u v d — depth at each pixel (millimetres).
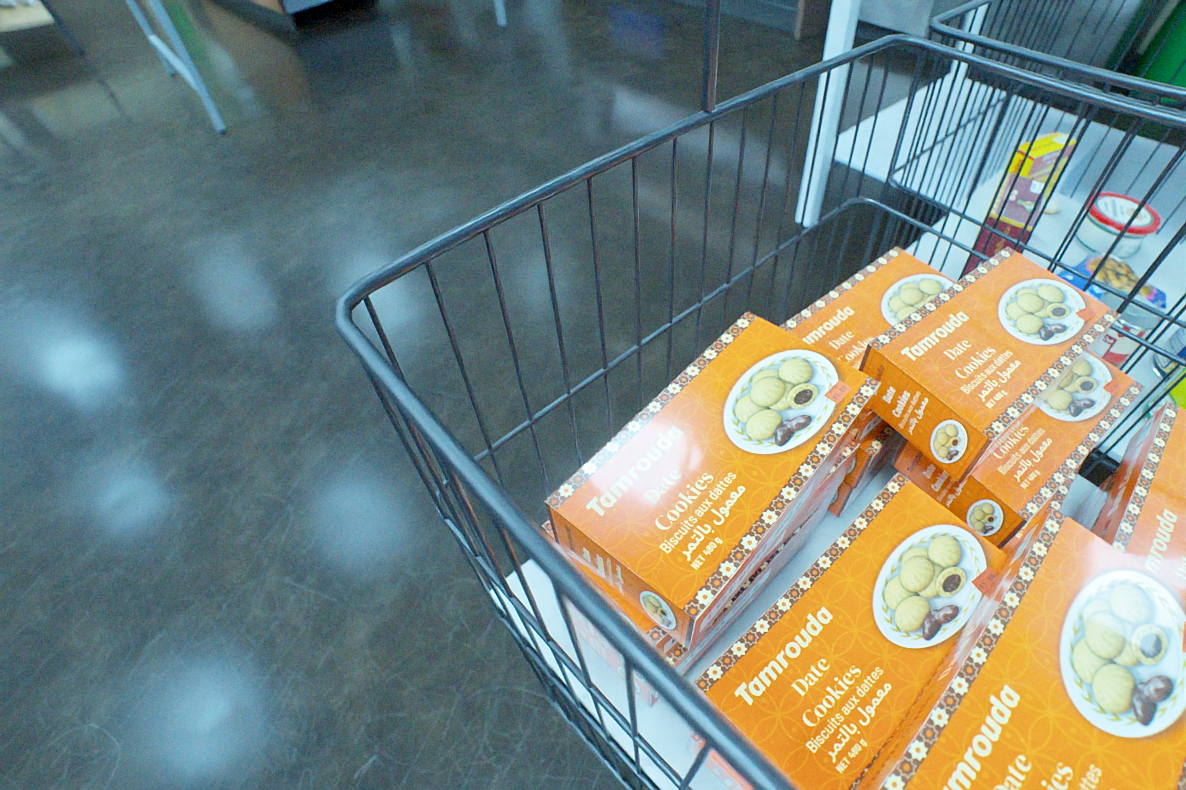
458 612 1003
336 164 2073
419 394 1325
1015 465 443
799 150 1955
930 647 360
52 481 1211
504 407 1289
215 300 1600
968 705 283
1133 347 657
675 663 423
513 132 2125
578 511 372
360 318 1502
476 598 1019
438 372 1364
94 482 1204
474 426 1260
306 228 1803
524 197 346
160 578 1051
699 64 2494
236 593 1030
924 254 902
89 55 3425
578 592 194
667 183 1835
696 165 1903
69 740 865
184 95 2774
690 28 2834
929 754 270
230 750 853
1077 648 295
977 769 263
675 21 2919
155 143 2396
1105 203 874
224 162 2190
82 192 2142
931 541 408
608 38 2771
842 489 588
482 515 1124
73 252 1846
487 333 1438
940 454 438
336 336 1464
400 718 889
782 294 1480
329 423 1284
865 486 632
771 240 1625
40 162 2366
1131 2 1864
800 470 383
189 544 1098
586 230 1689
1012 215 689
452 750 857
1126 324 636
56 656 954
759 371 438
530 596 309
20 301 1676
